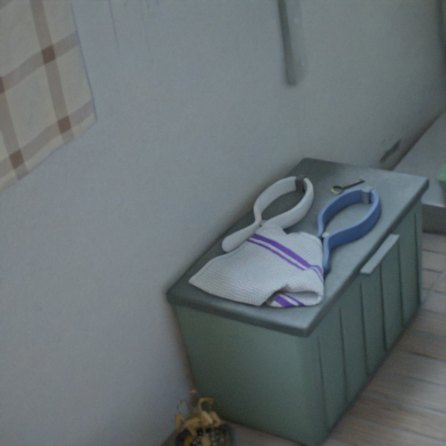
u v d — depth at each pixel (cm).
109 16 170.8
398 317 220.0
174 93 190.3
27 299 165.8
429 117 298.7
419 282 225.0
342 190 216.4
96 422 187.1
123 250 185.4
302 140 235.1
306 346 183.7
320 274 188.8
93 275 179.3
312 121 237.6
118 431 193.4
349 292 194.5
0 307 160.6
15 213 160.1
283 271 191.7
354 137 257.9
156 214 192.1
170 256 198.3
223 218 212.1
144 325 194.9
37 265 166.5
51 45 156.4
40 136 158.8
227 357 196.2
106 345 185.8
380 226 202.9
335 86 244.5
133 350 193.2
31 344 168.4
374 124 266.8
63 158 167.5
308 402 191.0
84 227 175.0
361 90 256.9
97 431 187.8
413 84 284.6
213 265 195.6
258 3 209.4
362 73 255.8
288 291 184.9
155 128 187.2
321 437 197.4
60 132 162.3
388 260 208.3
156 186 190.6
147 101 183.8
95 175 175.1
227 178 210.8
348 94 251.1
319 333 186.5
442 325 225.6
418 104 290.0
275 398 195.2
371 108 263.6
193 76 194.5
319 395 192.3
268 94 218.9
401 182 216.2
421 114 293.1
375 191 208.7
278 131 225.1
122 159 180.7
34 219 164.0
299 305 184.7
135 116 181.6
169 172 193.3
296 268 191.5
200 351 199.8
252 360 192.6
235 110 209.0
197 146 199.7
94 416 186.2
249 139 215.5
